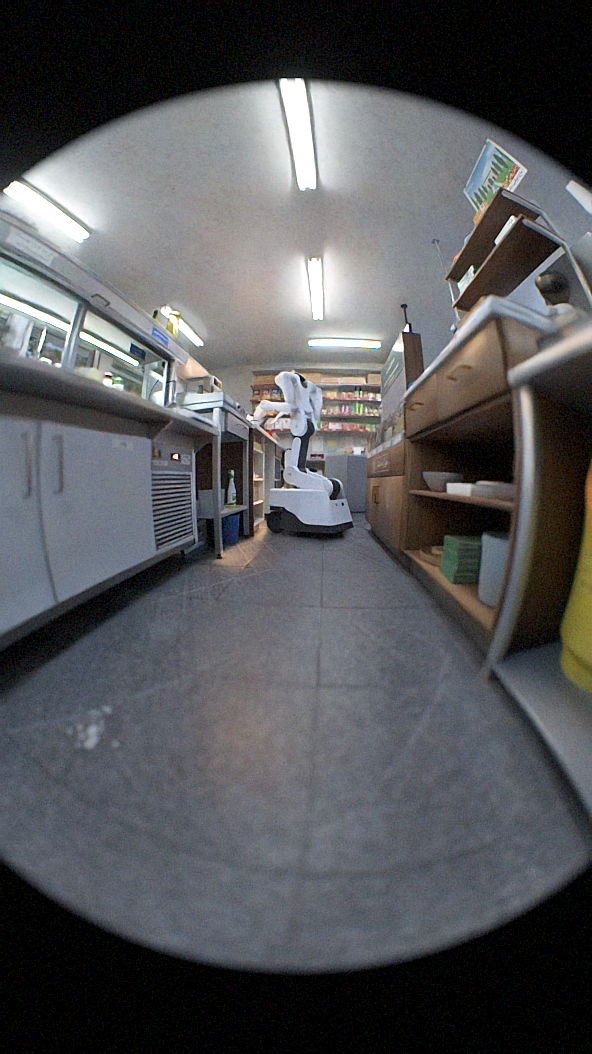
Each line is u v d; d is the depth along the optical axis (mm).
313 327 3303
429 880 82
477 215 447
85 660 493
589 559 318
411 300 2350
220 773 289
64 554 521
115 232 926
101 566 666
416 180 601
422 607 881
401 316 2760
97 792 182
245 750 343
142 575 1148
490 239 519
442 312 2445
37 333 1311
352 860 142
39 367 290
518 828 103
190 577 1168
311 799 252
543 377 301
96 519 646
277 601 960
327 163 584
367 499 2301
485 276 666
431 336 3131
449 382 673
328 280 2179
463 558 783
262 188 854
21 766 139
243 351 4068
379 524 1777
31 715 259
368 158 482
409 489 1220
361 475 3624
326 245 1596
